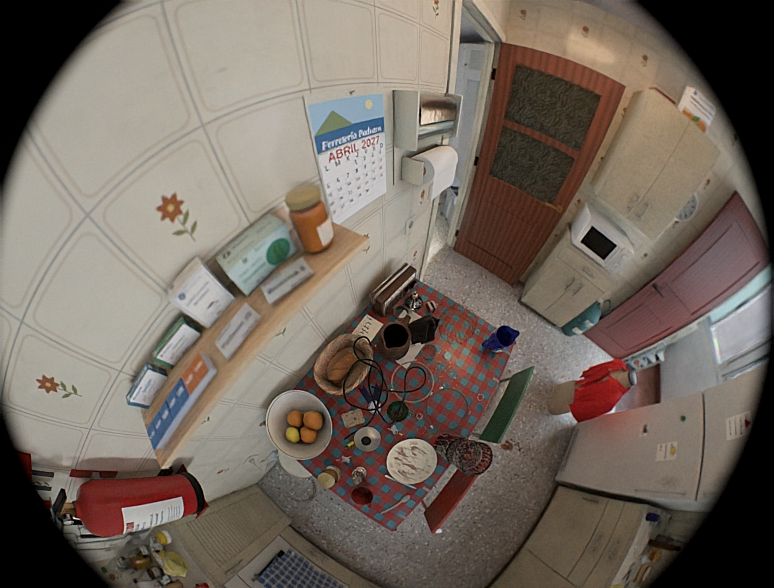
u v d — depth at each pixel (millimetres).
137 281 164
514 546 587
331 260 344
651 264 660
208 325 275
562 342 1509
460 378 764
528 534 619
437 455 606
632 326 963
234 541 389
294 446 594
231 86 131
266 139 236
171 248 200
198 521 353
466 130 1968
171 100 84
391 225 763
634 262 795
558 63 336
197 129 139
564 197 939
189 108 111
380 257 835
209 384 229
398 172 586
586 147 594
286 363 654
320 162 351
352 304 853
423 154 535
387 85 322
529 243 1426
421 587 488
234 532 445
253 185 273
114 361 144
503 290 1863
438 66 365
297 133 271
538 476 909
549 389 1296
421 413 702
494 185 1305
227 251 279
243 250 275
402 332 772
